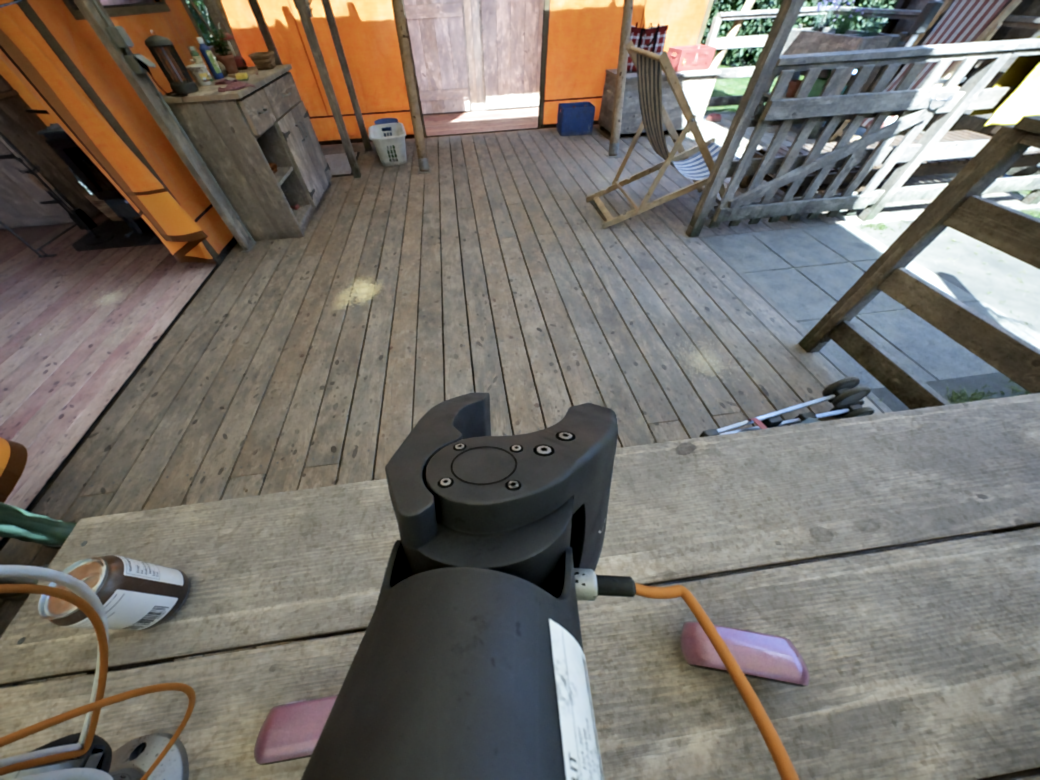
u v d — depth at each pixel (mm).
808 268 2147
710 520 459
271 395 1614
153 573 381
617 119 3408
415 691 63
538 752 58
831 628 379
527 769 55
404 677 66
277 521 478
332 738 63
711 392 1539
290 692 360
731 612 392
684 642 352
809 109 1856
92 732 252
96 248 2632
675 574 419
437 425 148
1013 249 1019
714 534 448
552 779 56
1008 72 1963
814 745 323
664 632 382
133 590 355
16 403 1634
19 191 2710
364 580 426
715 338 1765
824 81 3643
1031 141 953
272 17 3356
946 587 401
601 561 431
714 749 323
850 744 322
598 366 1664
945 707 336
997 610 385
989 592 396
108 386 1686
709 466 509
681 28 3798
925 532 441
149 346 1871
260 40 3467
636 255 2314
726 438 539
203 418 1538
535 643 75
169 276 2337
